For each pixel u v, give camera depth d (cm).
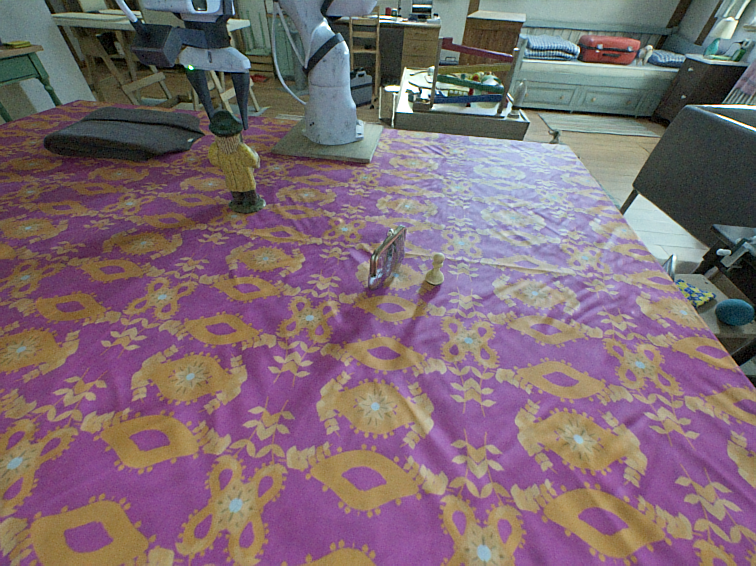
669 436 35.6
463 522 29.2
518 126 186.7
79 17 251.3
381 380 39.1
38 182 70.2
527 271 55.2
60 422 34.0
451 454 33.3
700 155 144.8
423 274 53.5
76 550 26.7
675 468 33.2
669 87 354.7
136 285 49.0
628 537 28.9
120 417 34.6
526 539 28.5
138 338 42.0
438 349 42.8
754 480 32.7
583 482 31.9
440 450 33.6
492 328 45.8
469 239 61.4
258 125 101.9
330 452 33.0
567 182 81.3
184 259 53.8
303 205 67.9
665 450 34.5
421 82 250.3
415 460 32.8
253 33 446.2
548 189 78.0
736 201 130.4
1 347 40.2
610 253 60.0
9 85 203.5
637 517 30.0
